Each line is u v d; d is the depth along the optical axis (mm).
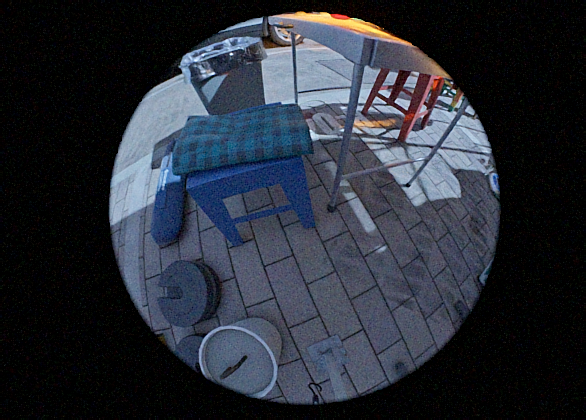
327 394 328
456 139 879
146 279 475
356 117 902
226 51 381
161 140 869
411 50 112
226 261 529
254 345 285
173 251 536
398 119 922
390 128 866
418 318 427
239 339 290
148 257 517
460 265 499
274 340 343
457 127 964
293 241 565
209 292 411
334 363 316
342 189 661
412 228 581
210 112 562
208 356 263
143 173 734
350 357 387
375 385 332
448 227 577
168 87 1437
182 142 269
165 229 496
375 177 691
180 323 348
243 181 310
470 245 534
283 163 304
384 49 112
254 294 482
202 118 317
